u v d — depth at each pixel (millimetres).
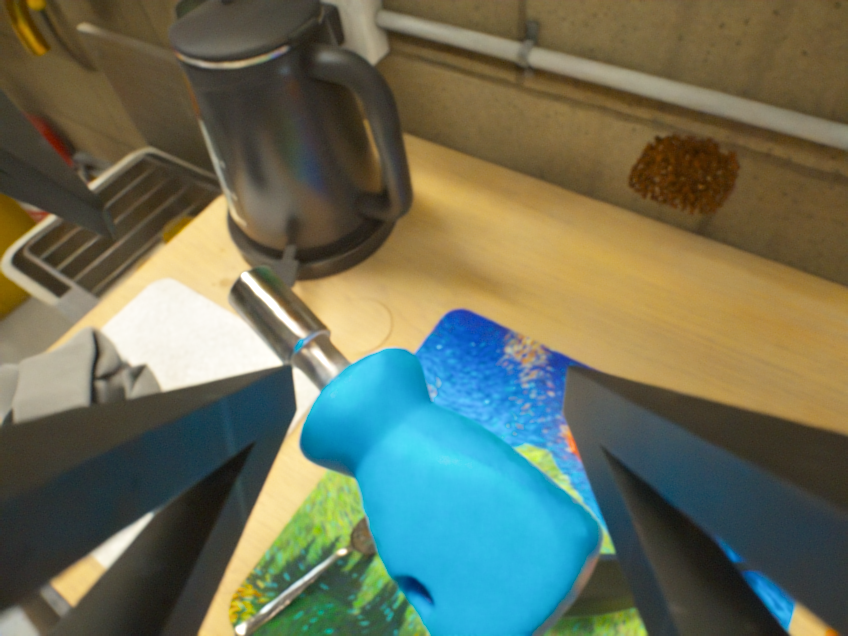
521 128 568
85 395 410
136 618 66
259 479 91
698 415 66
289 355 106
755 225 497
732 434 58
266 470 93
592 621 358
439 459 88
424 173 622
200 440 71
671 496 64
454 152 637
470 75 555
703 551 72
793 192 455
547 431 434
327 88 441
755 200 480
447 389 463
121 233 1129
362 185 518
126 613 67
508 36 499
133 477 58
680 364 458
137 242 1166
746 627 64
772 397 434
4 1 595
